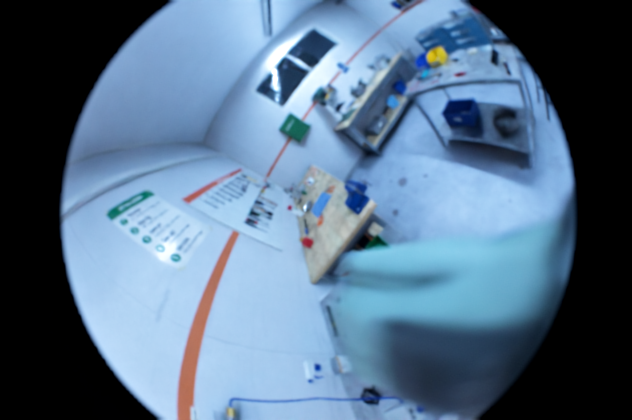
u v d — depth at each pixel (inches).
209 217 36.78
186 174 45.31
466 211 40.03
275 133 100.56
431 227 50.97
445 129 50.76
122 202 16.59
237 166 94.80
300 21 62.01
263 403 9.75
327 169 119.68
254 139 98.87
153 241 18.95
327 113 101.80
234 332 17.82
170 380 5.24
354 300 1.97
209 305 18.88
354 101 95.17
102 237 8.90
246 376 12.54
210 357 12.03
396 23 55.73
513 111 17.26
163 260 18.29
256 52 67.03
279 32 64.00
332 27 68.45
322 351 22.99
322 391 14.93
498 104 24.69
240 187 66.40
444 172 53.69
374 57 85.56
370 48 81.17
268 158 106.76
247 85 80.90
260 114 92.47
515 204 23.14
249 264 33.30
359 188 34.68
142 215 20.06
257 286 29.26
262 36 55.22
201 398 5.93
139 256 14.66
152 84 21.07
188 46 22.10
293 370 16.95
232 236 37.47
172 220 26.37
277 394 11.97
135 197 20.74
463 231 38.81
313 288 39.58
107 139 13.73
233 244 35.26
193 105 54.53
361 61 86.51
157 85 23.77
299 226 69.59
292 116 93.10
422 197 60.20
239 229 40.79
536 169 14.95
